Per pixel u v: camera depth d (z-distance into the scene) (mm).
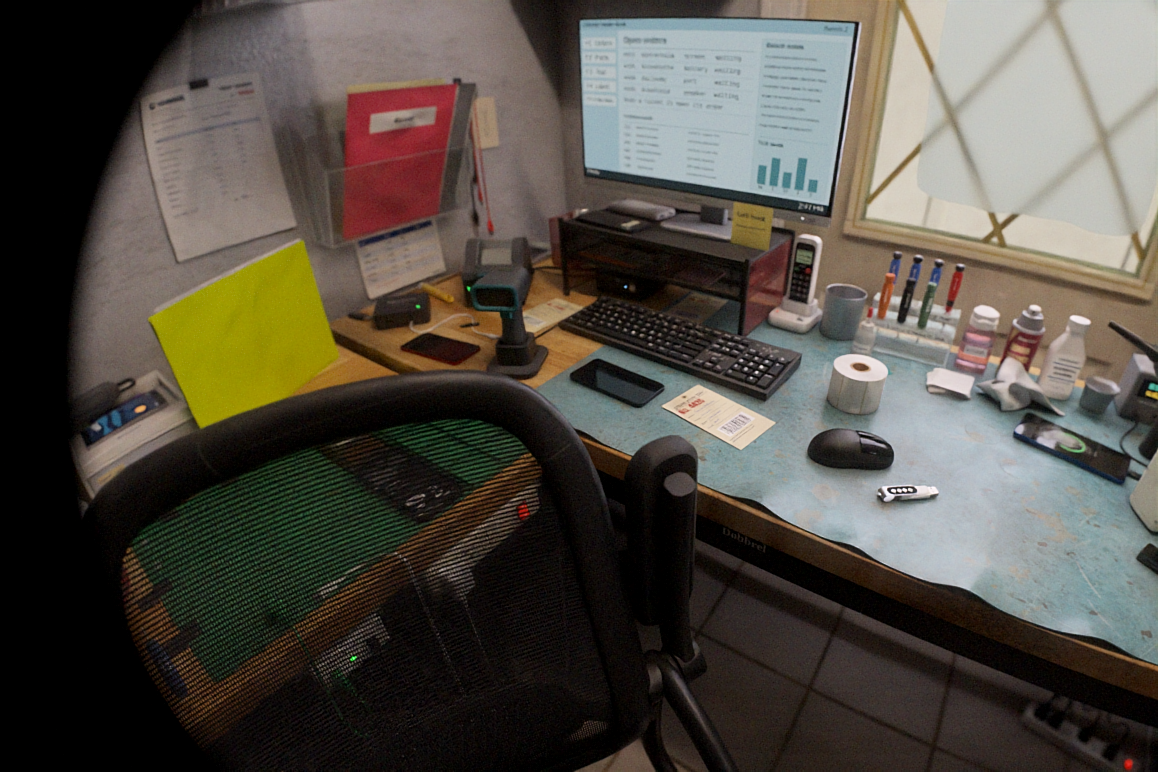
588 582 526
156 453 334
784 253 1095
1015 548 592
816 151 848
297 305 835
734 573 1526
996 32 913
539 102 1372
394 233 1130
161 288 773
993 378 921
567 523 512
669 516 492
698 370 883
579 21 948
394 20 976
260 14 763
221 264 851
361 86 906
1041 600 530
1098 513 639
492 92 1237
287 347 822
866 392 792
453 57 1118
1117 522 625
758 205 940
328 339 915
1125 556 577
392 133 928
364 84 909
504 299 799
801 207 901
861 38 1035
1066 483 688
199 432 353
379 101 860
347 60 927
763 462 713
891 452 708
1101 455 726
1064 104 909
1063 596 533
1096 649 481
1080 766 1043
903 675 1265
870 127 1094
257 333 759
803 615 1413
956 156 1050
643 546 520
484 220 1340
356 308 1110
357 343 975
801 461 717
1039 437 759
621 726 559
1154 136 854
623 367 913
